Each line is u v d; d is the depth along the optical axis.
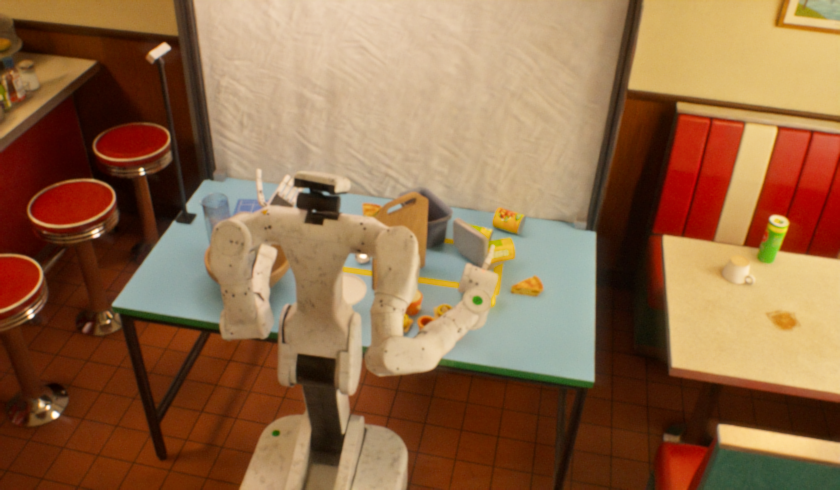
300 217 2.067
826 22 3.043
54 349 3.513
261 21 2.776
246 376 3.431
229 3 2.752
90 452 3.076
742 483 1.957
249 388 3.377
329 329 2.198
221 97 2.984
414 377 3.464
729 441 1.890
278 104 2.961
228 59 2.884
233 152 3.125
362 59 2.797
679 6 3.136
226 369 3.460
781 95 3.264
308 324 2.201
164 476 3.003
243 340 3.607
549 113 2.785
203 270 2.728
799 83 3.219
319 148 3.046
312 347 2.239
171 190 4.219
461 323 2.054
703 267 2.925
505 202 3.044
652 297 3.311
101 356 3.491
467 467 3.092
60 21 3.737
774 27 3.108
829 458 1.856
